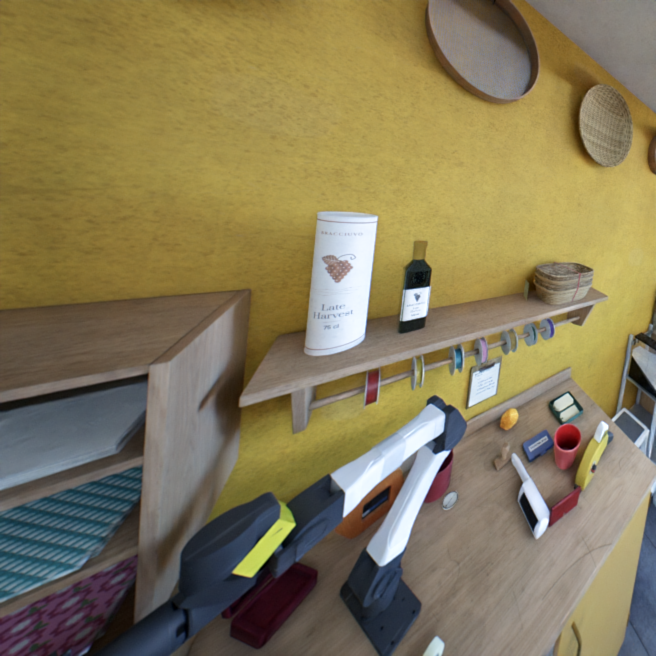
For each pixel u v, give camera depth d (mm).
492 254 882
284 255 528
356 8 551
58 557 287
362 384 662
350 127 572
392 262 670
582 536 676
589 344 1407
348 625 489
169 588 349
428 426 536
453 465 799
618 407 1746
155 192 414
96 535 307
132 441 315
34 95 341
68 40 351
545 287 915
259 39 466
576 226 1181
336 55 539
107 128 379
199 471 390
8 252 344
